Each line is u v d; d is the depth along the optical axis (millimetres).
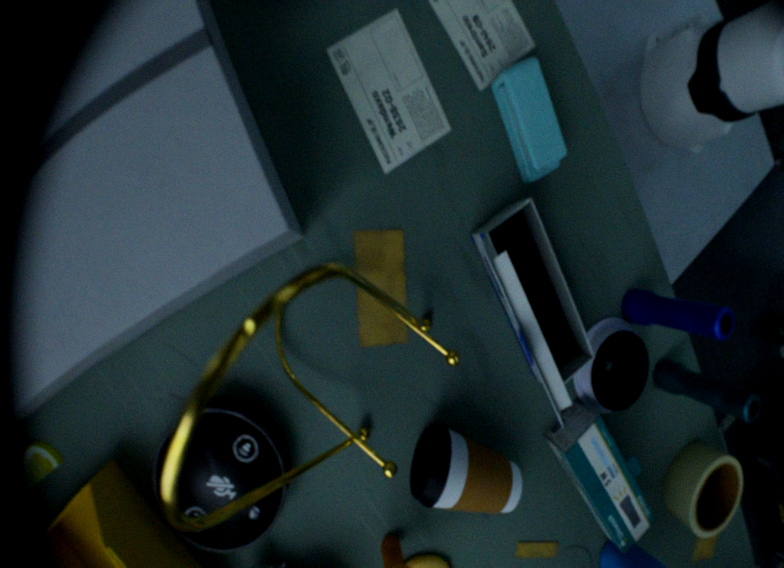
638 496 425
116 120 212
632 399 435
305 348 360
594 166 407
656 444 482
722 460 454
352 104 339
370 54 336
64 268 215
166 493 112
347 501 391
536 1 367
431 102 356
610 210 419
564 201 404
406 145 356
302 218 343
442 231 376
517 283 301
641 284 442
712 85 478
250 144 235
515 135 364
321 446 376
